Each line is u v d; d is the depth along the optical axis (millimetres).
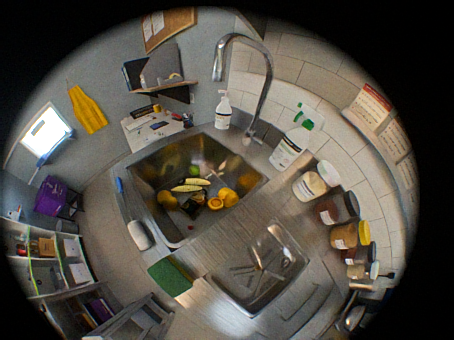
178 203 526
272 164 344
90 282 595
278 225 256
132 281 798
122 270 840
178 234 396
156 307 600
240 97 315
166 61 220
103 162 1294
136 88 463
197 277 201
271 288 213
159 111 849
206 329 568
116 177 292
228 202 461
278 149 288
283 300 159
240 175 424
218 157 465
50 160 452
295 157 253
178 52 182
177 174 574
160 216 343
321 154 232
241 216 266
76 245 751
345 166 170
